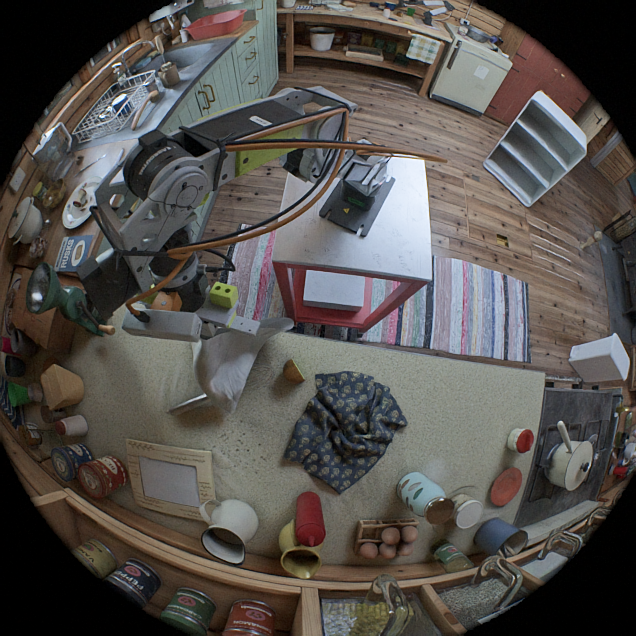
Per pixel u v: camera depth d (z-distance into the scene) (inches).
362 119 75.79
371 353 26.00
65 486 17.78
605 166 82.85
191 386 24.28
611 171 82.26
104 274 8.23
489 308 64.81
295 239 26.12
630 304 68.25
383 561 21.44
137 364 24.23
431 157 10.43
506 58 50.21
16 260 24.31
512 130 66.03
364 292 54.32
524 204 73.10
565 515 21.78
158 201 7.12
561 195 78.06
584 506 21.60
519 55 45.16
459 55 56.50
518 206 73.41
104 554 5.93
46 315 19.90
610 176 86.57
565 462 21.30
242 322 14.22
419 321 62.85
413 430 24.72
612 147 65.44
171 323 10.60
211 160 7.99
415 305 63.57
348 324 53.38
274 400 24.59
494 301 65.32
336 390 25.02
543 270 69.16
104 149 28.87
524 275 68.04
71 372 21.90
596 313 68.34
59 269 24.56
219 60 37.62
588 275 71.21
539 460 24.77
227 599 6.71
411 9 50.00
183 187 7.45
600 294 70.28
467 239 68.68
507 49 49.18
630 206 90.96
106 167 28.10
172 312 10.77
